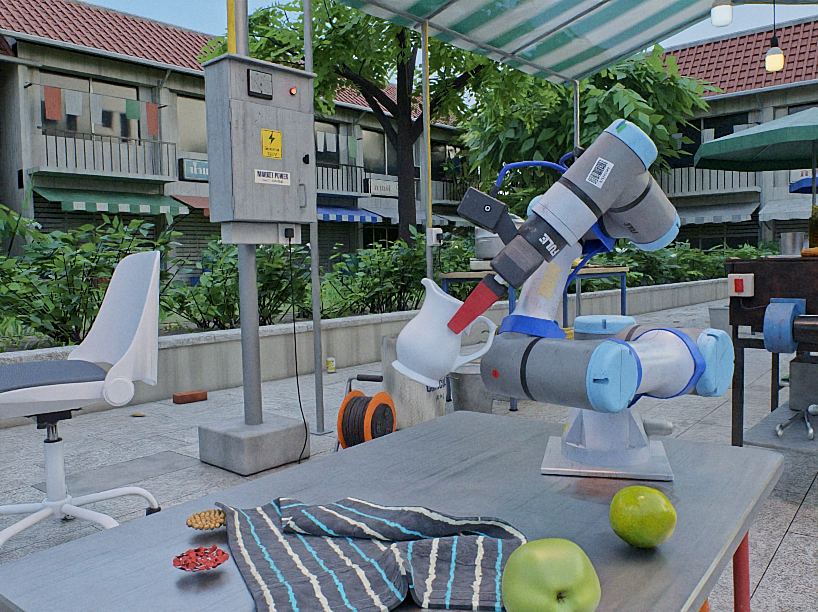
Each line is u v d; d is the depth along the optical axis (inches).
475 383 136.73
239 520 29.61
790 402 102.00
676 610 22.22
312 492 34.94
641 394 34.48
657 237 30.77
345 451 42.54
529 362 29.37
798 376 100.87
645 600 22.94
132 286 84.72
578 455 37.76
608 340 29.71
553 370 28.38
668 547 27.13
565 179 28.69
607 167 27.89
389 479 36.79
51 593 24.30
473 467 38.59
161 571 26.03
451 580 24.43
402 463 39.70
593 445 37.20
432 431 47.10
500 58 179.38
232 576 25.52
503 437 45.02
